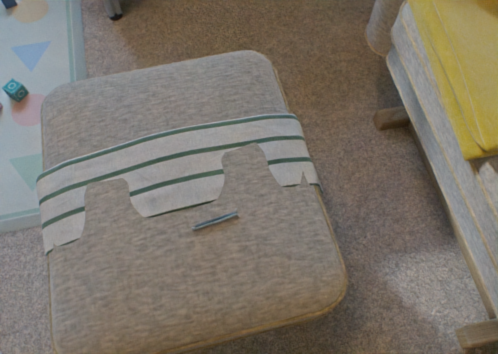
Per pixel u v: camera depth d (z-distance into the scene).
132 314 0.541
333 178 1.054
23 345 0.886
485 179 0.591
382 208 1.019
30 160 1.068
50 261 0.592
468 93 0.603
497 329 0.855
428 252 0.971
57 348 0.543
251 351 0.880
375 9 0.862
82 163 0.628
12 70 1.195
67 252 0.582
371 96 1.163
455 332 0.888
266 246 0.570
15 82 1.126
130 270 0.555
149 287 0.549
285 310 0.558
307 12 1.302
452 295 0.929
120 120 0.654
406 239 0.985
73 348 0.533
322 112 1.140
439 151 0.753
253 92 0.693
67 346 0.534
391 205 1.022
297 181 0.629
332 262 0.580
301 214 0.604
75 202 0.606
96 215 0.592
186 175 0.606
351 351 0.879
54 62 1.207
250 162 0.627
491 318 0.892
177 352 0.588
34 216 1.003
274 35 1.261
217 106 0.667
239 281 0.557
